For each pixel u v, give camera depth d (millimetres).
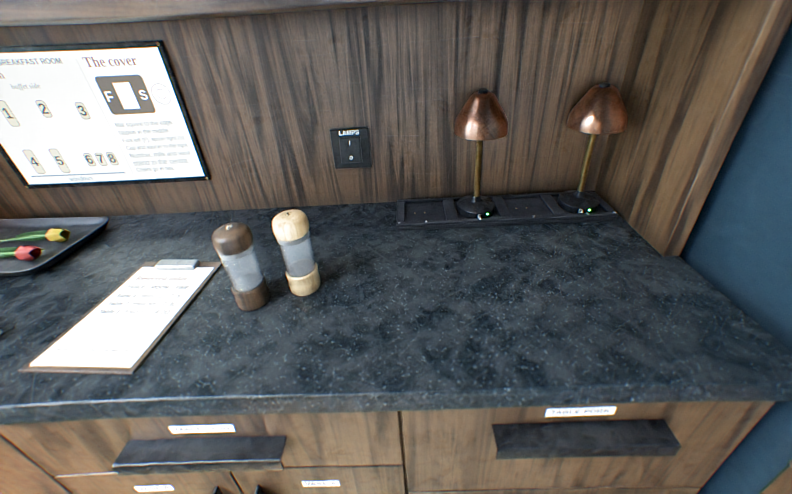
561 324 479
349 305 537
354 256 644
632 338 452
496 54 655
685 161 532
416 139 741
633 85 646
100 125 725
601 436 451
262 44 649
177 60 664
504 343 459
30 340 513
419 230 706
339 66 668
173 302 558
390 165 772
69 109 709
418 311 518
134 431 490
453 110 710
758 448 501
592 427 462
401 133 735
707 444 497
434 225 702
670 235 568
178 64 668
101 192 810
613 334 459
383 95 696
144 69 668
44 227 800
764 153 473
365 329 494
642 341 447
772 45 425
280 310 536
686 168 531
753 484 512
